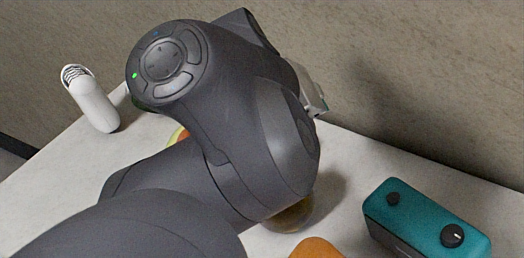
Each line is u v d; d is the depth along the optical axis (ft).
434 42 2.504
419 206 2.552
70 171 3.009
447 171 2.992
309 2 2.670
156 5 3.215
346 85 2.973
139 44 1.648
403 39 2.572
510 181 2.932
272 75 1.980
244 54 1.786
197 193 1.661
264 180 1.682
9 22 4.149
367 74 2.842
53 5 3.709
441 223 2.496
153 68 1.615
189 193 1.660
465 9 2.310
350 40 2.727
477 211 2.834
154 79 1.623
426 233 2.465
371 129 3.141
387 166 3.015
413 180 2.957
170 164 1.691
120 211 0.986
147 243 0.922
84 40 3.850
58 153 3.086
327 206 2.859
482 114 2.684
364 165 3.021
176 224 1.004
